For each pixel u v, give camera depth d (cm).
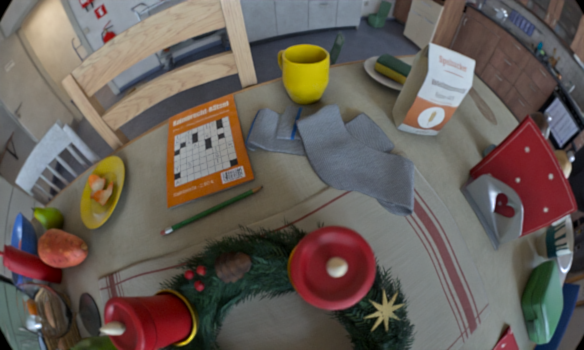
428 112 25.9
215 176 28.0
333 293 9.2
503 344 10.3
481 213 23.1
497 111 36.2
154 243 23.7
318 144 29.6
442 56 18.7
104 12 89.2
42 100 82.4
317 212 25.4
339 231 10.4
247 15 154.2
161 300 11.8
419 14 158.8
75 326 12.8
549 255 12.7
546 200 11.5
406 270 21.0
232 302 16.8
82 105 23.1
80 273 19.6
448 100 22.8
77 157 32.7
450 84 20.3
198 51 199.4
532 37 66.3
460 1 105.5
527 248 18.2
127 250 22.9
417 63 23.5
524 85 99.4
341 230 10.5
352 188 26.4
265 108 32.7
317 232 10.5
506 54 104.9
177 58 192.5
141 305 9.1
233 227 25.0
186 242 24.0
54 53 113.1
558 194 9.1
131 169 30.3
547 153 10.4
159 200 27.1
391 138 31.0
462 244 21.4
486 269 18.9
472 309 16.3
